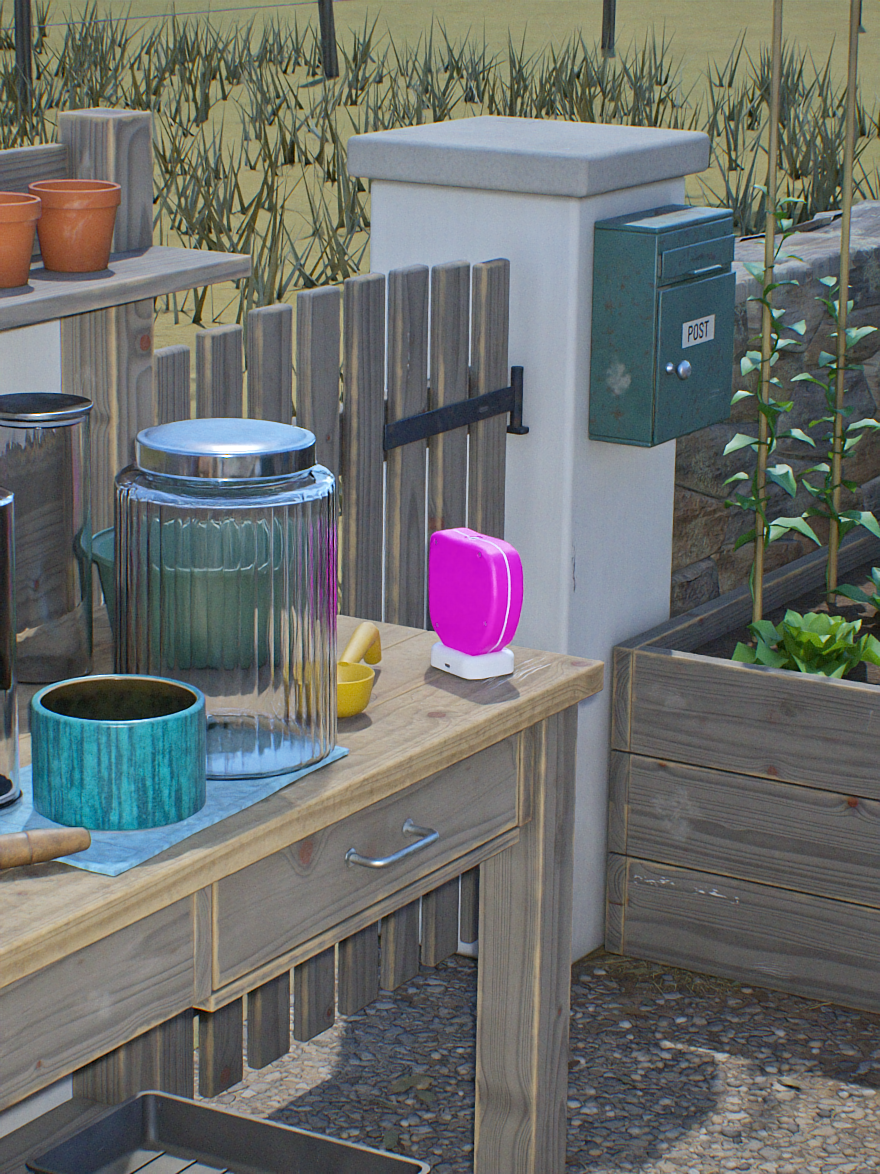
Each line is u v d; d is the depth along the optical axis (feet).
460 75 55.444
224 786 8.429
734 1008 14.366
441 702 9.307
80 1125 10.762
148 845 7.955
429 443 13.560
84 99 52.992
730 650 15.170
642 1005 14.385
